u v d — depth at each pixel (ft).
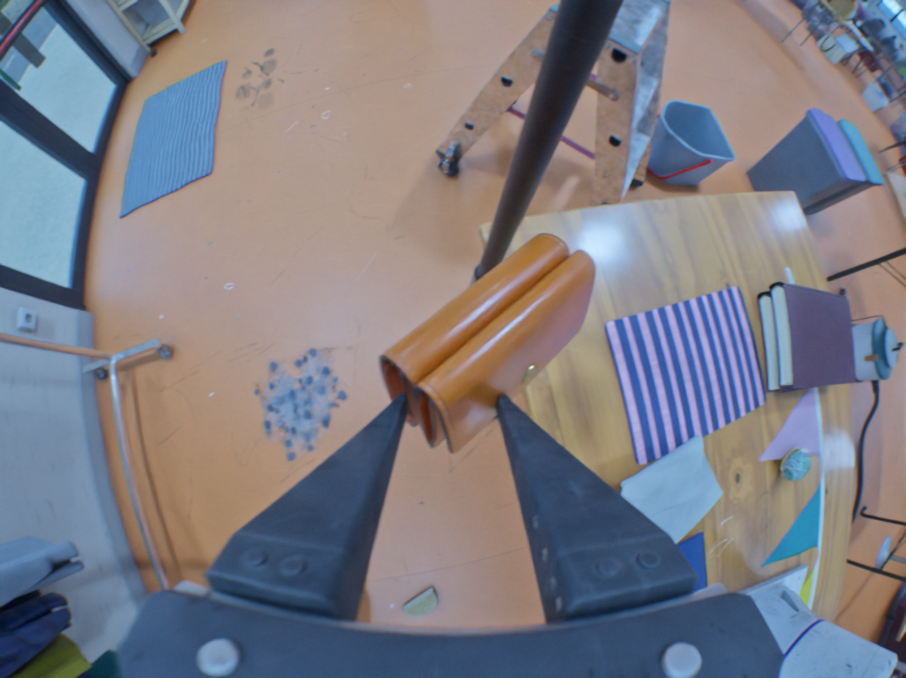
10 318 2.237
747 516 1.203
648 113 2.958
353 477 0.275
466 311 0.447
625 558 0.169
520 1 4.776
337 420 3.697
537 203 4.079
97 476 3.260
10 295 2.246
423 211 4.044
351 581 0.188
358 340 3.821
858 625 2.813
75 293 3.662
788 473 1.132
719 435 1.263
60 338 3.130
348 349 3.806
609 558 0.169
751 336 1.321
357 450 0.324
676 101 3.450
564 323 0.516
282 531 0.199
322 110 4.283
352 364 3.784
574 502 0.233
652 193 4.147
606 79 1.886
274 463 3.615
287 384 3.734
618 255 1.370
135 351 3.394
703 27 4.999
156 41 4.806
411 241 3.987
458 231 4.010
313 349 3.789
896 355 2.620
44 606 1.018
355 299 3.885
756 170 4.016
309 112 4.280
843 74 5.668
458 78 4.382
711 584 1.155
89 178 3.903
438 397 0.385
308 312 3.861
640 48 1.550
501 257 0.963
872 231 4.336
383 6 4.702
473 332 0.446
